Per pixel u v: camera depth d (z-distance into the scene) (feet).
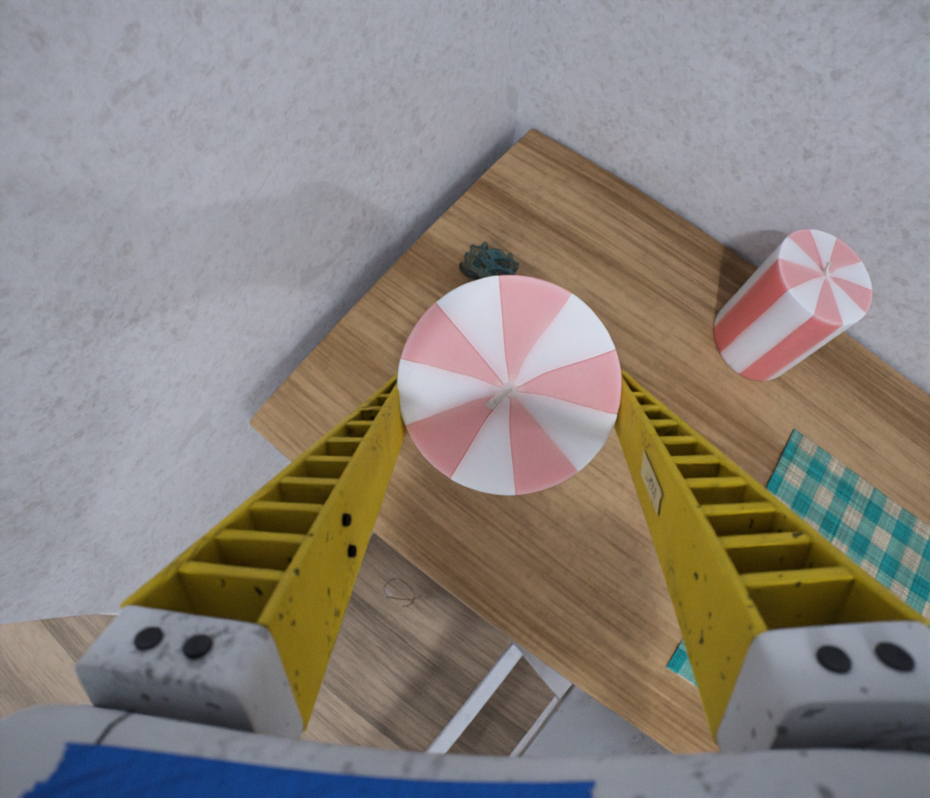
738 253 1.396
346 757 0.167
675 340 1.284
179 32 0.572
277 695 0.237
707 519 0.316
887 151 0.907
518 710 3.251
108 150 0.593
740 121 1.081
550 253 1.363
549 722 1.513
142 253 0.744
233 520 0.326
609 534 1.127
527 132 1.512
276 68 0.735
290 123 0.838
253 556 0.311
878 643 0.197
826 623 0.256
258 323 1.131
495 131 1.500
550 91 1.380
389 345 1.272
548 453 0.553
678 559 0.337
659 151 1.308
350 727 3.197
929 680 0.182
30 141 0.508
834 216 1.096
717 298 1.327
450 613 3.474
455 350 0.541
